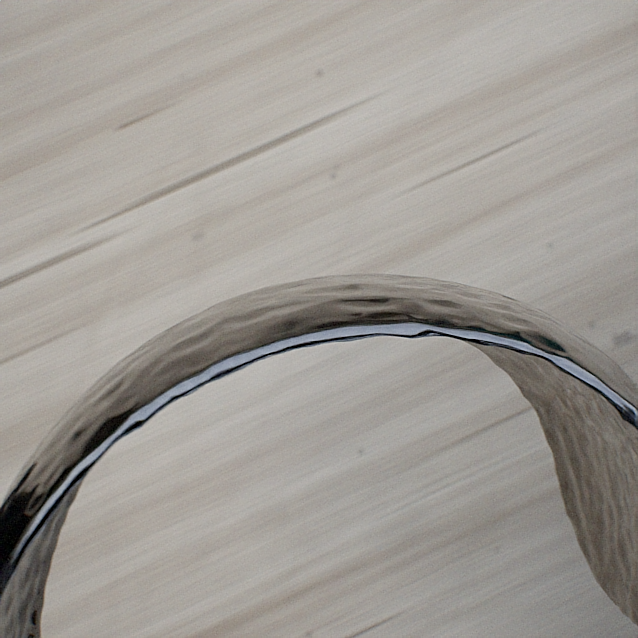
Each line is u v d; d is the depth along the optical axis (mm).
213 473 271
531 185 272
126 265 261
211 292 264
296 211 264
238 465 271
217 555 274
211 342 115
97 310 261
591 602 290
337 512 277
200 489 271
